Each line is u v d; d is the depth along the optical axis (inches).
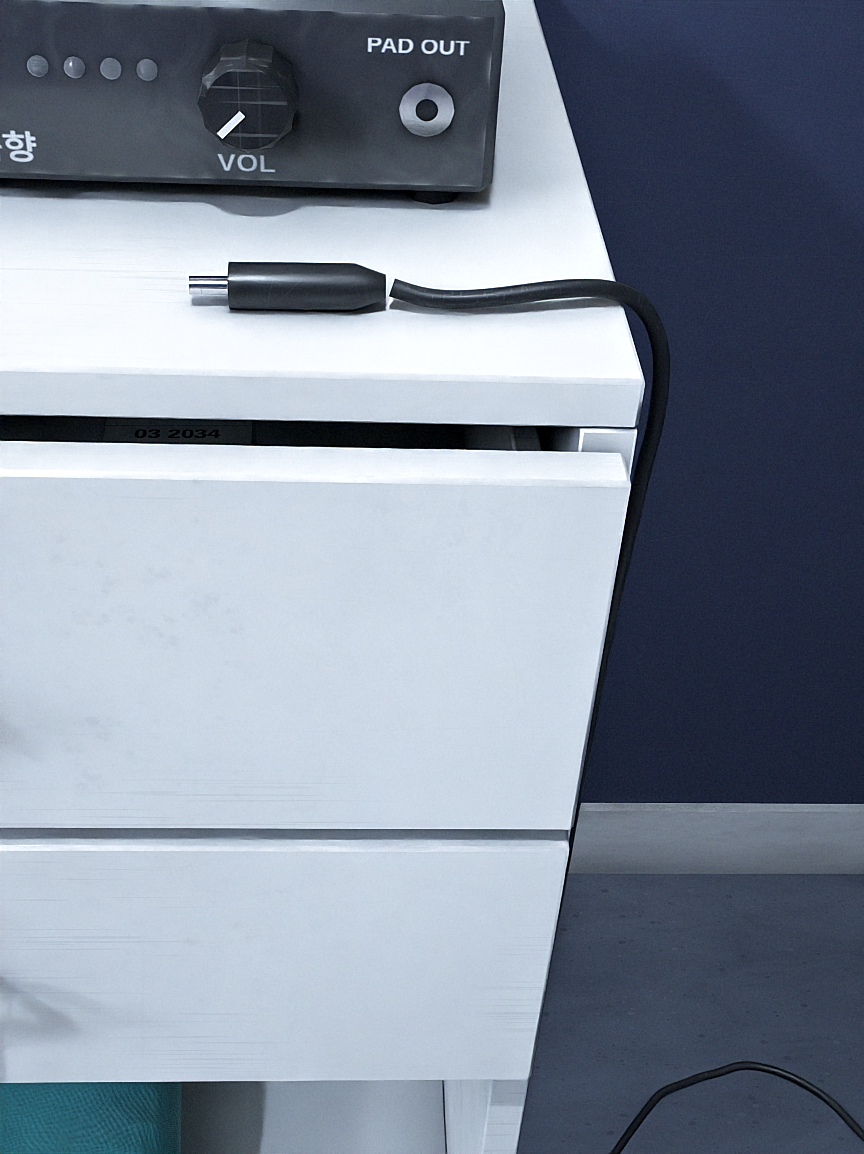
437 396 17.11
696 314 35.27
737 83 31.64
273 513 17.15
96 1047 24.10
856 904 47.82
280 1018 23.77
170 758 19.75
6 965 22.58
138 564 17.56
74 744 19.51
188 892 21.60
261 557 17.57
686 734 44.70
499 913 22.20
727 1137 41.07
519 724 19.58
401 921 22.24
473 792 20.42
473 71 19.00
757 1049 43.35
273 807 20.46
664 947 46.09
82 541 17.31
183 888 21.54
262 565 17.65
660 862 48.06
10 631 18.18
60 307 17.77
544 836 21.47
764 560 40.34
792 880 48.48
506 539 17.53
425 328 17.81
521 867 21.52
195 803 20.35
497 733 19.67
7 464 16.75
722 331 35.60
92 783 20.01
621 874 48.32
